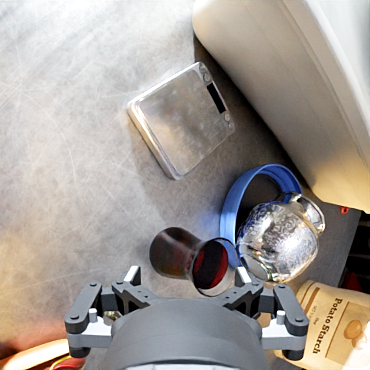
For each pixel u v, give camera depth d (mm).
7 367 199
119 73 293
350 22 266
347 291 465
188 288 356
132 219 307
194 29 341
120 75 293
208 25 310
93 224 280
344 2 260
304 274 535
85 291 178
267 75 329
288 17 215
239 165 408
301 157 440
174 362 78
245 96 399
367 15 315
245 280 207
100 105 281
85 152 274
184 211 350
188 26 348
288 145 434
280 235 324
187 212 353
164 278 333
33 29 233
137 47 304
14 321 228
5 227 227
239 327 108
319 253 572
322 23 208
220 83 384
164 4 324
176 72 338
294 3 197
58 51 250
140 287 179
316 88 296
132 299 167
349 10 268
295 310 154
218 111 361
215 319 105
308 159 433
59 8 246
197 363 78
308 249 327
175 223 342
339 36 241
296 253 320
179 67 341
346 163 377
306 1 193
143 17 307
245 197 412
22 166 236
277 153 466
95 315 152
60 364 226
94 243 281
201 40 343
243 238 349
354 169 376
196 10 316
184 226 350
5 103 224
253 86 362
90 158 277
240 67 344
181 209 347
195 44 356
